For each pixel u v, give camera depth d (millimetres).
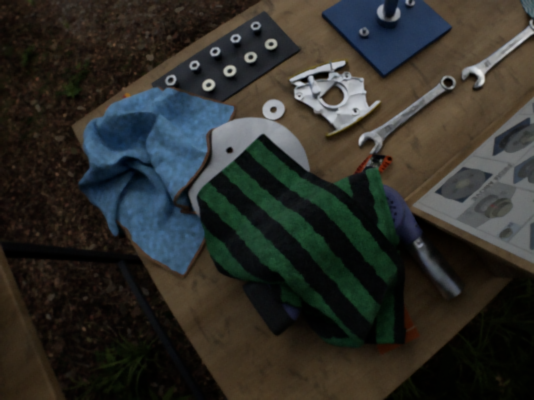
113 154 549
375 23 663
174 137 551
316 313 465
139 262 1212
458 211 462
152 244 536
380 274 443
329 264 438
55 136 1427
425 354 483
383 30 658
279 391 469
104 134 546
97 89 1501
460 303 506
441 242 538
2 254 545
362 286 441
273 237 444
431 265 479
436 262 478
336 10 675
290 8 693
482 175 498
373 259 443
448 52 654
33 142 1418
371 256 443
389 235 450
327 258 435
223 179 532
